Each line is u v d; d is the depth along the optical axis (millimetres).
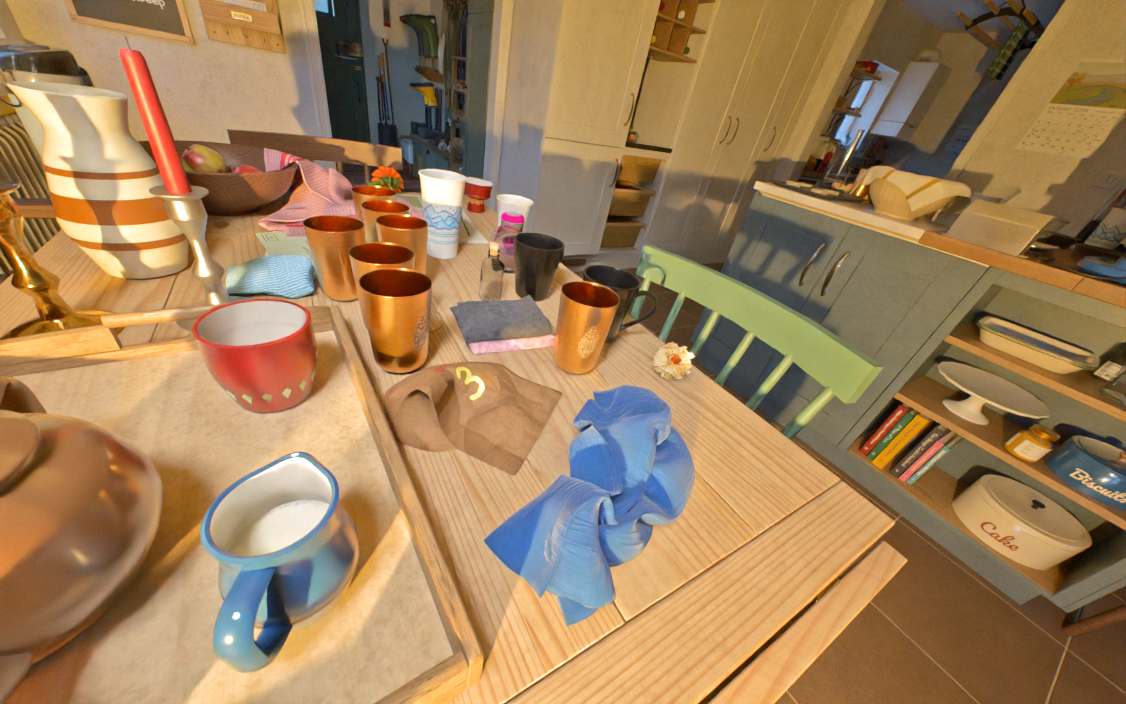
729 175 3106
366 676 232
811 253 1494
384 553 291
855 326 1415
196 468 322
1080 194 2056
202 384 399
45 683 207
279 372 352
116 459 223
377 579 276
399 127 4809
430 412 397
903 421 1366
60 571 187
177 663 222
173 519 286
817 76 2964
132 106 1758
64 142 452
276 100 1980
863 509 422
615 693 252
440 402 388
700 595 314
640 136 2900
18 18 1497
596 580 281
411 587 275
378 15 4149
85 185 469
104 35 1615
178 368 411
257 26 1759
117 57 1662
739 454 461
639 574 320
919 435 1446
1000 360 1122
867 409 1418
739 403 549
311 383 400
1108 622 1087
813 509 410
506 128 2554
